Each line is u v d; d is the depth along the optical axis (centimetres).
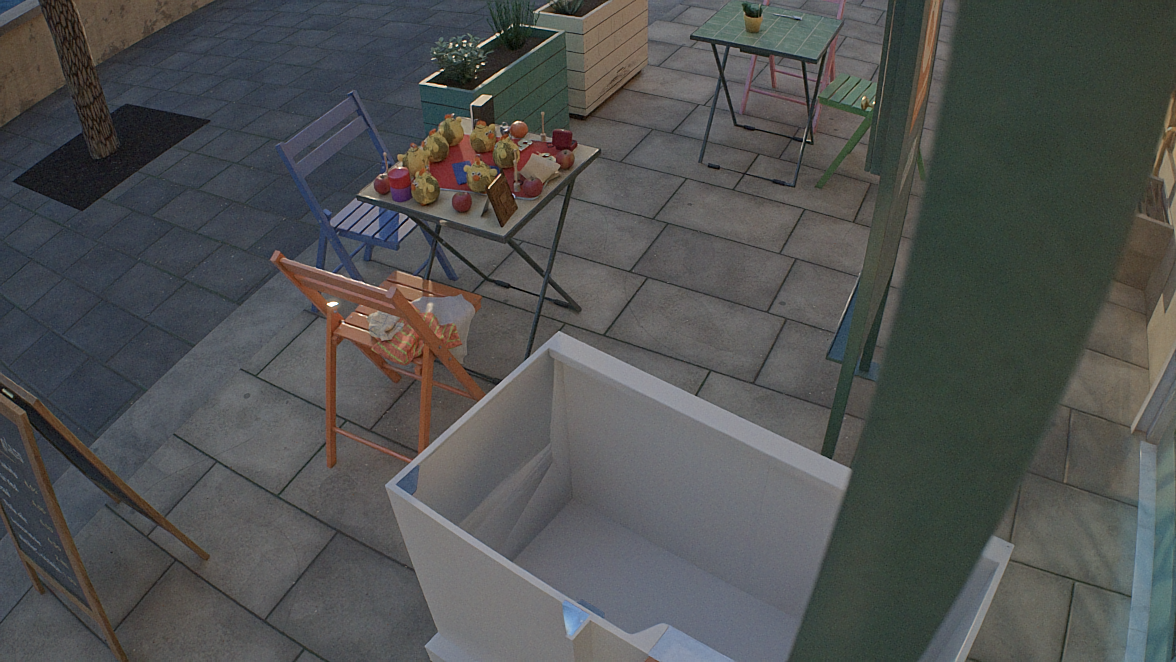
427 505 187.6
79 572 190.0
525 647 181.0
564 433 230.8
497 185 249.4
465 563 171.4
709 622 218.4
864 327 220.7
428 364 243.5
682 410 189.6
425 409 248.8
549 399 216.5
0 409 169.4
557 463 234.3
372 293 218.2
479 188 262.6
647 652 144.4
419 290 272.1
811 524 191.7
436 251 342.4
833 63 445.8
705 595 225.0
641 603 223.6
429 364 244.0
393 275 277.1
